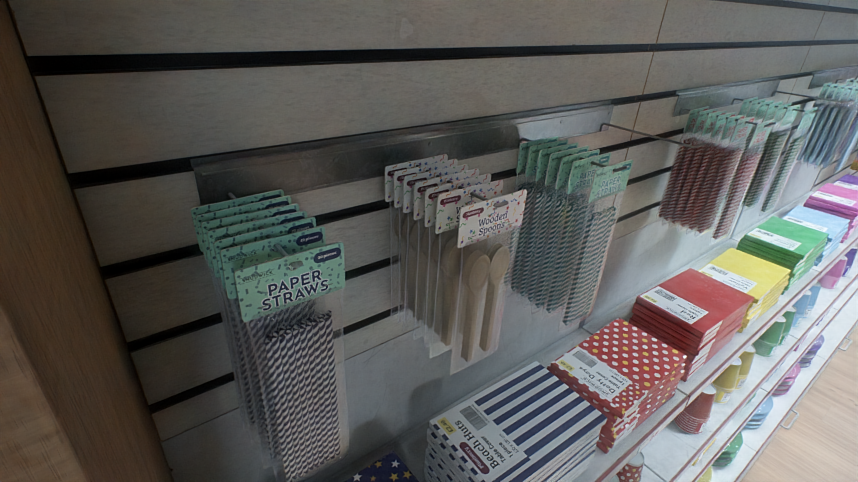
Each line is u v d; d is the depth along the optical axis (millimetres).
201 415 608
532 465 706
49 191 231
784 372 1950
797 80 1528
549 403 818
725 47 1119
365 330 735
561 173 673
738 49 1155
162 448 617
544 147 721
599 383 913
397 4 540
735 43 1160
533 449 732
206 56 452
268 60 489
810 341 2147
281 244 410
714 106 1201
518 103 738
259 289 372
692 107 1124
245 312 373
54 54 374
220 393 612
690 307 1106
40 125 306
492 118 724
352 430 821
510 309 988
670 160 1176
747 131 1021
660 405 1007
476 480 685
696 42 1010
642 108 984
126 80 410
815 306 1910
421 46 584
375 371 793
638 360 980
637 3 823
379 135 607
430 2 566
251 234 410
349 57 544
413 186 569
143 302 500
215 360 586
